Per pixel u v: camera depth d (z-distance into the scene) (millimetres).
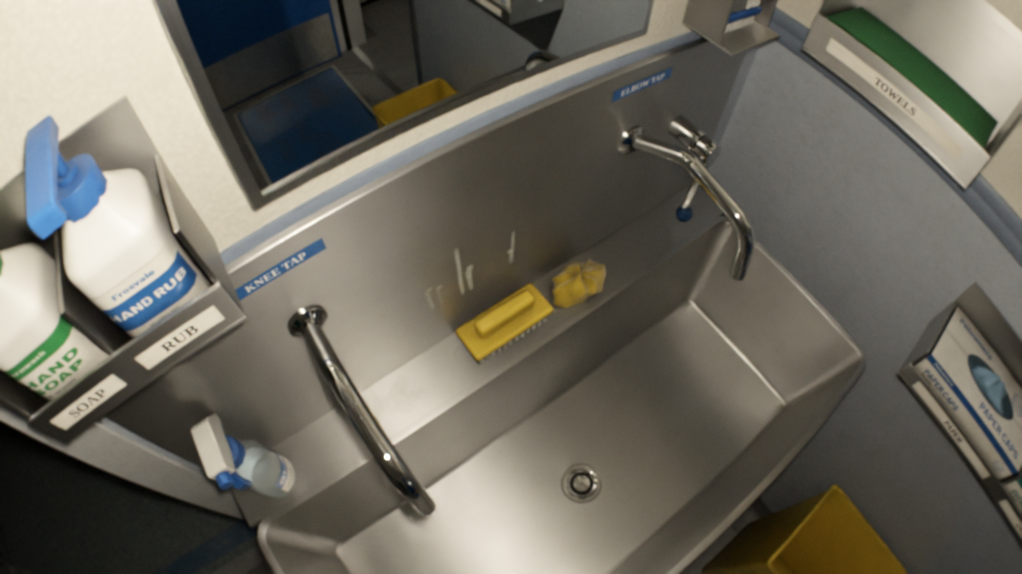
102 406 279
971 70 426
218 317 308
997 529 646
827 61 498
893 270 696
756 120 790
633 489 861
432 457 776
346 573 762
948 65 451
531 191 592
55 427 254
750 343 963
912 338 715
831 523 1100
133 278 248
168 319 278
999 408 516
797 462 1165
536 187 592
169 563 1288
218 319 310
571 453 891
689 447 900
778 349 905
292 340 506
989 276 537
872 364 822
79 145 228
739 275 592
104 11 189
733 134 851
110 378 270
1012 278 502
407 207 476
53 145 176
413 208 482
